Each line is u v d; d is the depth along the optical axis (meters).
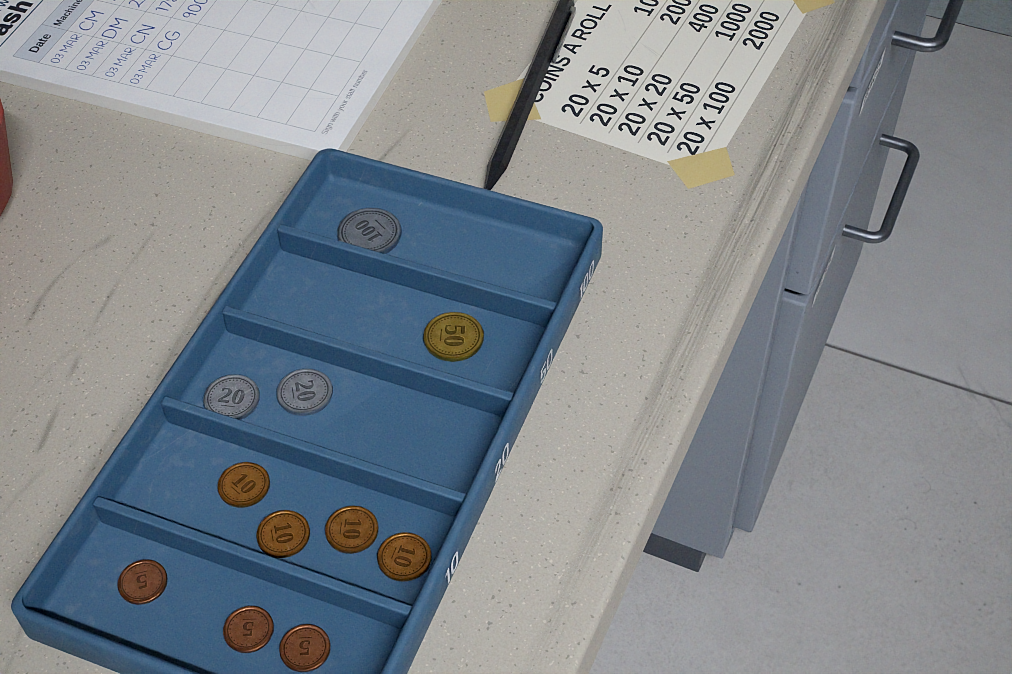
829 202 0.953
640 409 0.529
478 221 0.586
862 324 1.535
